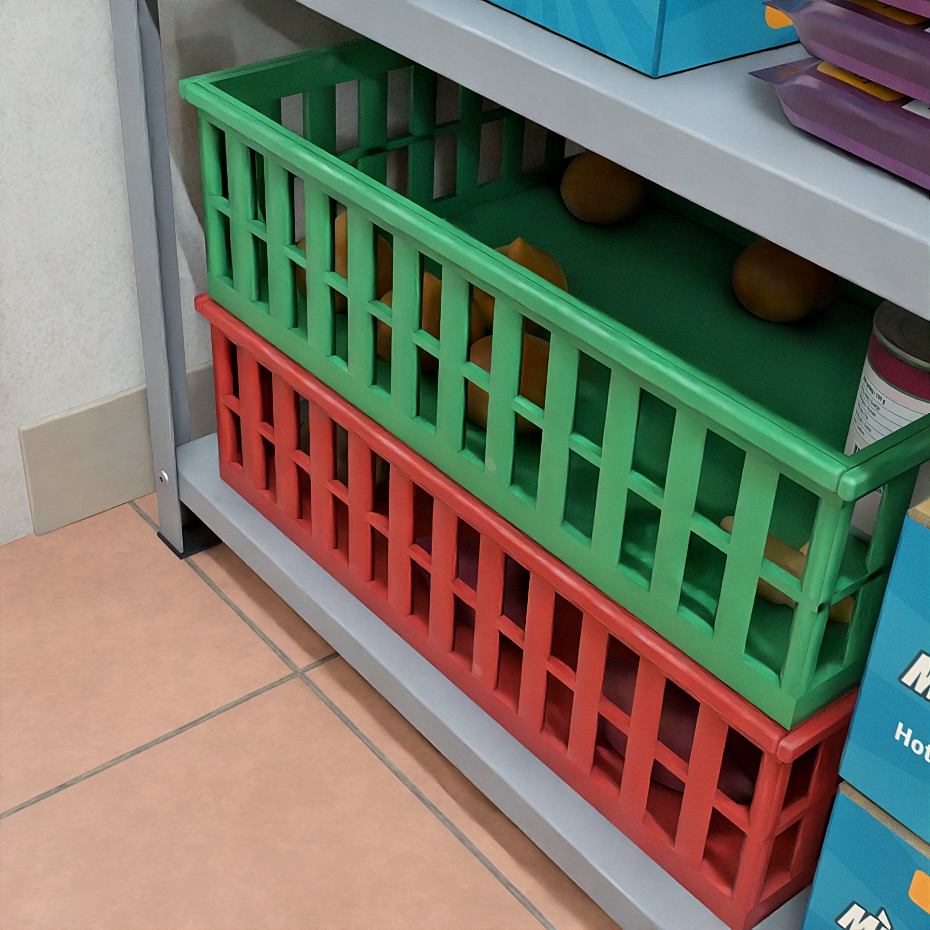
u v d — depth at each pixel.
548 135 1.125
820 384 0.925
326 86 0.969
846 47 0.532
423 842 0.916
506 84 0.644
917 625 0.593
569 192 1.078
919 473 0.756
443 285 0.778
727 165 0.558
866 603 0.673
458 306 0.774
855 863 0.669
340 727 0.993
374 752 0.976
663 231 1.091
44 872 0.886
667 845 0.795
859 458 0.606
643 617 0.742
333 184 0.813
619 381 0.694
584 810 0.838
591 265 1.043
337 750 0.976
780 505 0.819
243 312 0.964
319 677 1.031
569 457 0.750
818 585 0.637
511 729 0.880
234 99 0.890
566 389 0.727
